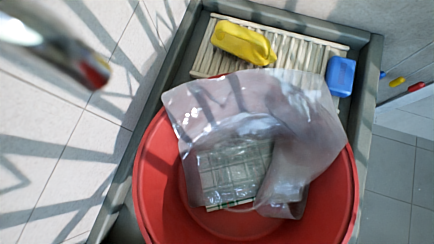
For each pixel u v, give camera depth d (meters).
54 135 0.247
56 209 0.286
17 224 0.234
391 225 0.984
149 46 0.396
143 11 0.345
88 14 0.243
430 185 1.031
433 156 1.067
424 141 1.086
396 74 0.619
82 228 0.359
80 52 0.080
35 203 0.249
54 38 0.069
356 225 0.394
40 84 0.212
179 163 0.459
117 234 0.428
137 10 0.329
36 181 0.241
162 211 0.357
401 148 1.076
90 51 0.086
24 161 0.220
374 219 0.990
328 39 0.530
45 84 0.217
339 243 0.306
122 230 0.430
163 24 0.424
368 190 1.022
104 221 0.393
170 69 0.476
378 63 0.481
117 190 0.407
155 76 0.459
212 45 0.496
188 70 0.522
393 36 0.499
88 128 0.300
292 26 0.525
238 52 0.476
